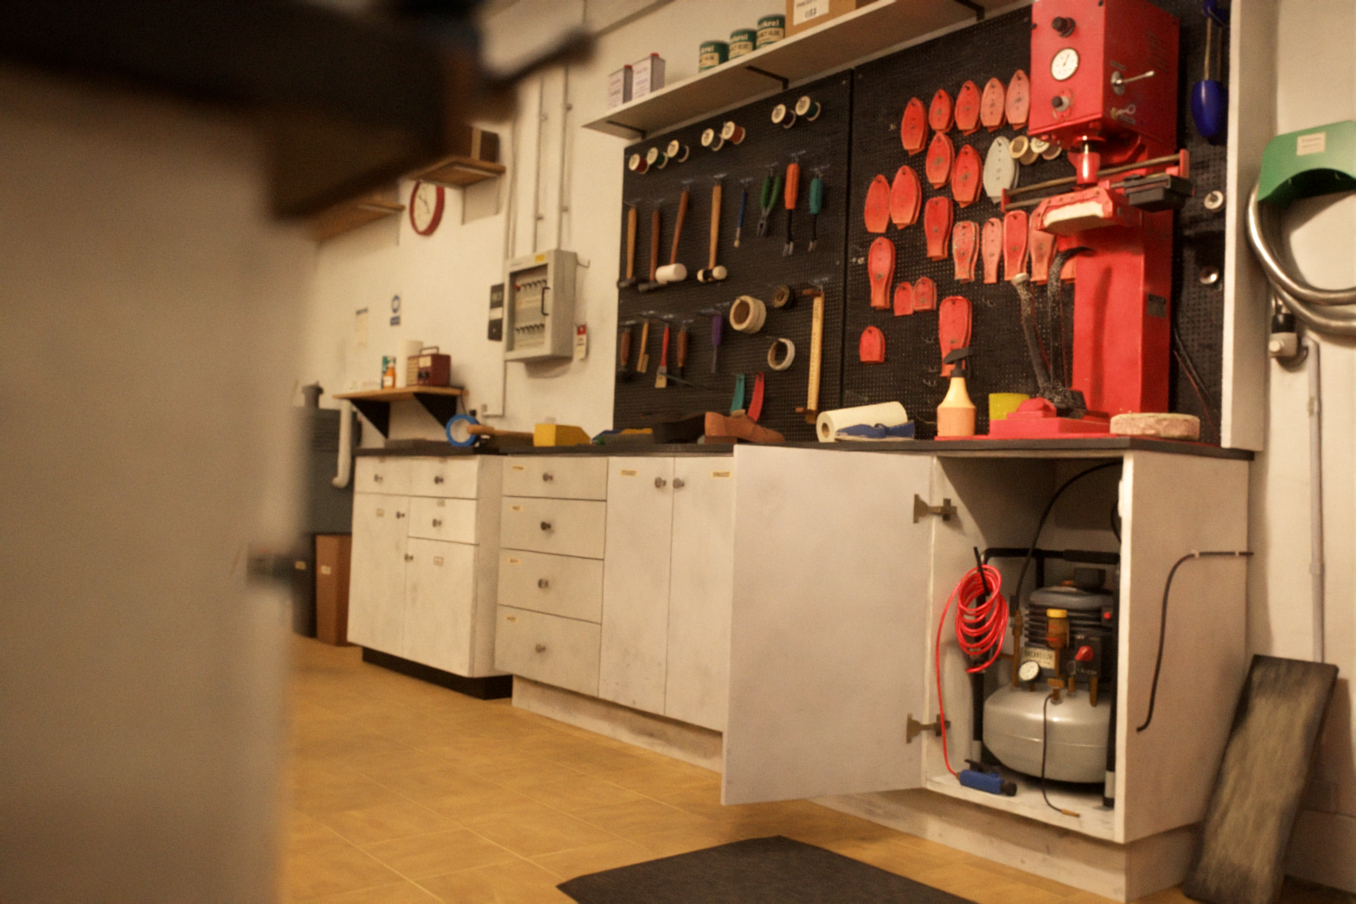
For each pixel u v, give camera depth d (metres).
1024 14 2.861
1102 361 2.475
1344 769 2.234
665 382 3.872
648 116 3.912
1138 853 2.157
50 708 0.364
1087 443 2.160
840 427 2.927
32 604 0.361
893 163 3.168
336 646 5.028
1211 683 2.291
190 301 0.391
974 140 2.960
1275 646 2.346
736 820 2.572
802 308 3.414
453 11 0.559
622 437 3.391
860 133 3.270
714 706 2.945
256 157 0.405
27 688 0.360
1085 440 2.164
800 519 2.306
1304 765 2.150
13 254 0.358
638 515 3.237
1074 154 2.519
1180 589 2.217
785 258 3.482
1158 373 2.450
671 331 3.895
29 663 0.361
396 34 0.416
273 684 0.410
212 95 0.383
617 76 4.017
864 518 2.372
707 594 2.989
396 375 5.227
